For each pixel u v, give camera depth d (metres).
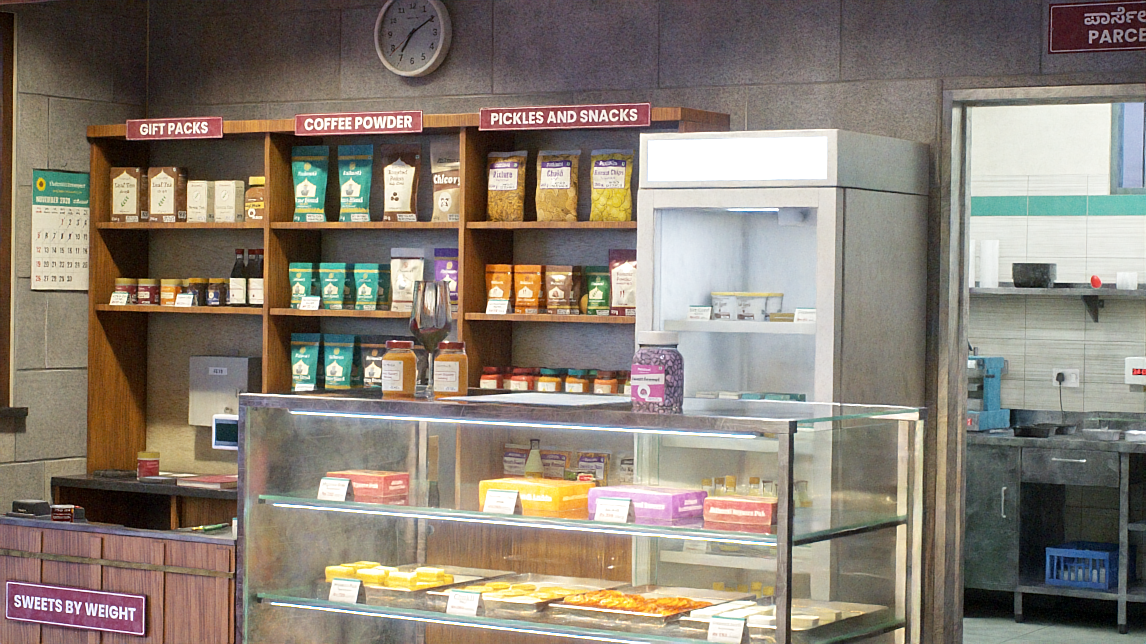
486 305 7.130
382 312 7.238
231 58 7.921
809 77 6.774
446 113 7.452
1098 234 11.032
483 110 6.994
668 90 7.021
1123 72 6.282
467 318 7.069
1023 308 11.231
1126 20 6.269
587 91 7.177
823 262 6.051
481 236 7.145
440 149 7.214
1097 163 11.037
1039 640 10.121
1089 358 11.058
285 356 7.550
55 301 7.759
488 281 7.123
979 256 11.348
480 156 7.130
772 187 6.172
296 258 7.588
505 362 7.275
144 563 5.001
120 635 5.040
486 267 7.132
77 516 5.799
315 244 7.672
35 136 7.664
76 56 7.819
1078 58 6.345
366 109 7.621
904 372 6.437
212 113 7.967
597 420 4.401
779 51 6.824
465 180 7.063
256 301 7.572
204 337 7.969
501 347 7.254
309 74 7.744
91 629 5.071
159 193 7.789
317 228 7.401
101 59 7.923
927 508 6.586
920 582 4.725
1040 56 6.404
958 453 6.618
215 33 7.958
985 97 6.486
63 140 7.775
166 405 8.061
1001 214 11.287
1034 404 11.204
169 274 8.051
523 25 7.296
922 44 6.586
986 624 10.583
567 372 7.052
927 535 6.587
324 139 7.691
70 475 7.802
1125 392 10.967
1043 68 6.397
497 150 7.211
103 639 5.066
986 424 10.952
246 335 7.871
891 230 6.340
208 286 7.793
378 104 7.595
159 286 8.075
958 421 6.617
